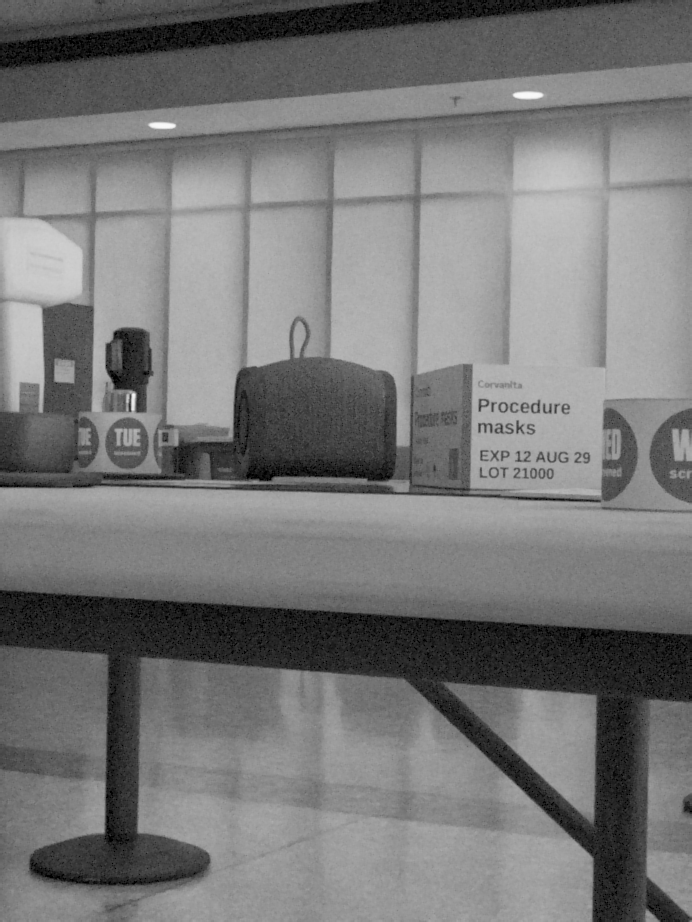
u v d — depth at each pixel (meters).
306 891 3.175
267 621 0.810
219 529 0.779
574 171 10.166
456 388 1.230
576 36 9.288
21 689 5.844
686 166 9.862
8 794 4.027
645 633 0.728
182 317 11.382
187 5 10.255
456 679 0.767
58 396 11.266
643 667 0.728
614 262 10.049
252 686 6.045
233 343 11.204
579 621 0.707
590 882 3.289
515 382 1.219
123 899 3.090
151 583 0.796
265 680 6.218
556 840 3.653
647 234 9.962
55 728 5.020
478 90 9.780
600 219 10.090
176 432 10.608
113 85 10.640
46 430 1.086
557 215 10.211
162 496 0.895
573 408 1.225
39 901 3.064
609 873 0.848
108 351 3.304
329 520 0.757
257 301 11.126
